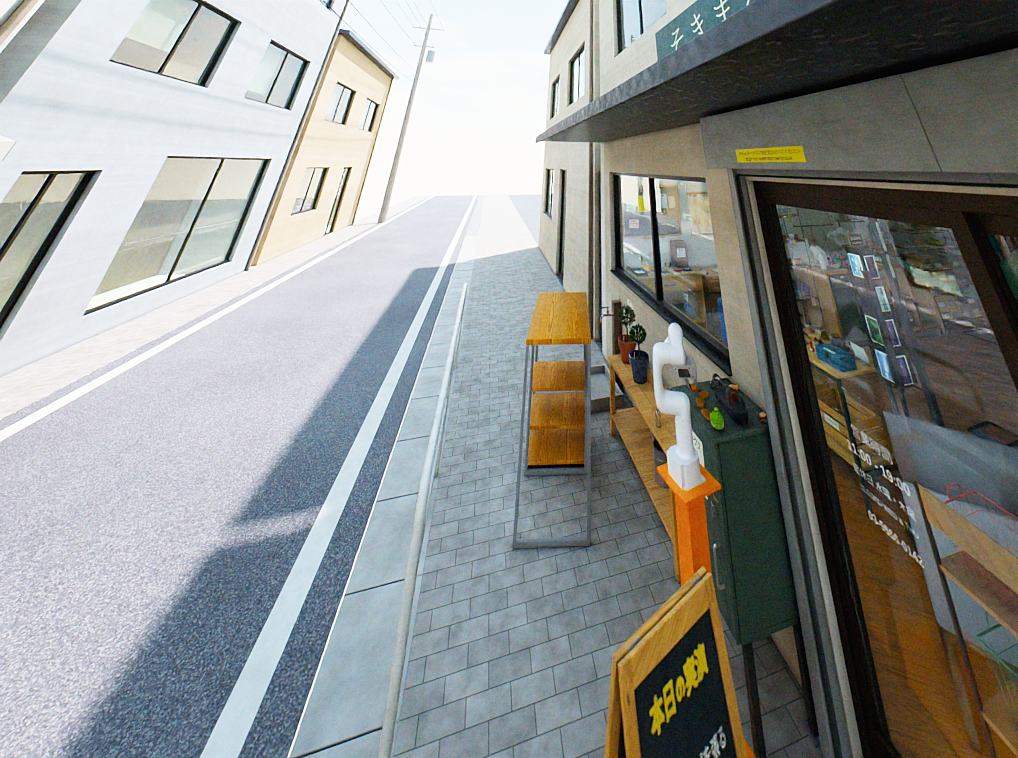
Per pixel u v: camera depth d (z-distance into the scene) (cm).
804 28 89.1
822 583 151.3
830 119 147.4
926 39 96.4
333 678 155.9
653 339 312.9
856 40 97.4
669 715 98.8
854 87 139.1
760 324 194.7
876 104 130.3
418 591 187.8
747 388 203.3
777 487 169.5
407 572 145.6
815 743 138.8
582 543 210.8
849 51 106.8
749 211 217.0
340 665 159.9
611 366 316.5
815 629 147.5
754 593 151.7
